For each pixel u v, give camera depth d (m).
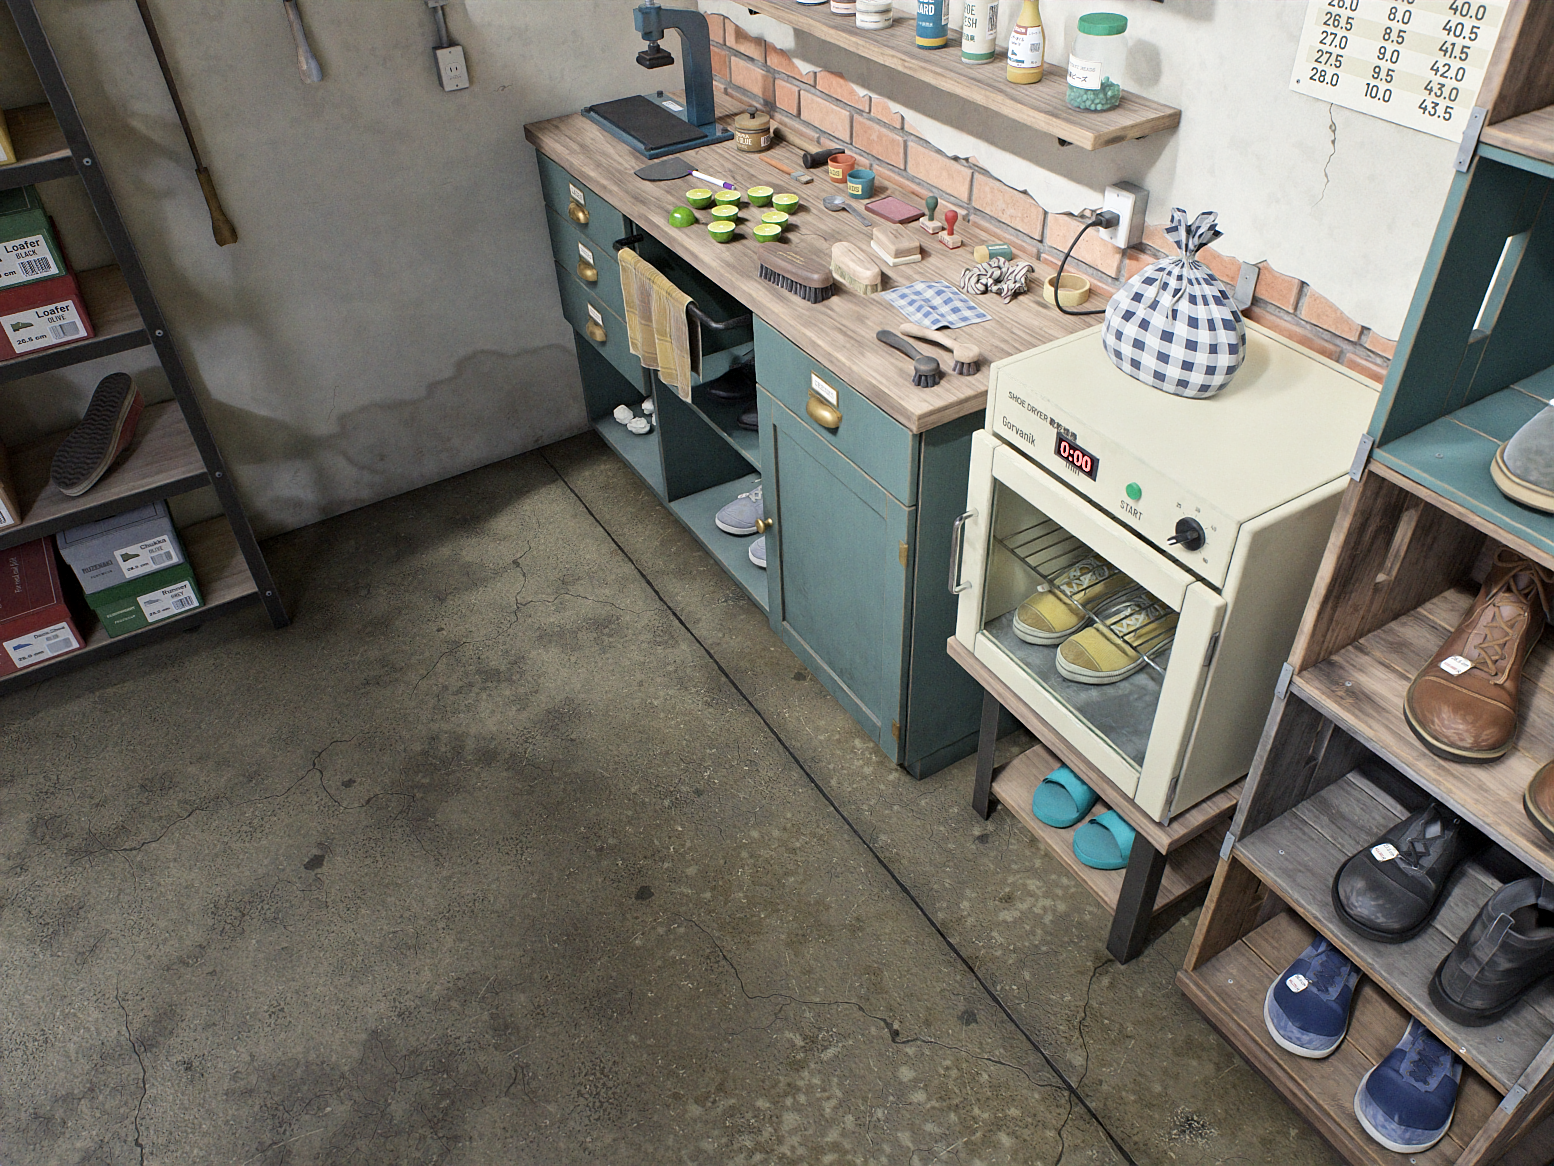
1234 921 1.782
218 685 2.537
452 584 2.771
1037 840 2.146
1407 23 1.355
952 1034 1.864
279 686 2.528
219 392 2.677
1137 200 1.778
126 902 2.115
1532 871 1.549
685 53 2.470
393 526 2.956
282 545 2.912
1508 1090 1.342
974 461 1.685
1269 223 1.620
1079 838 1.991
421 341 2.864
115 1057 1.886
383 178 2.608
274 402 2.757
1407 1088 1.604
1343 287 1.556
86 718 2.475
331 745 2.390
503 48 2.590
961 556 1.932
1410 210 1.439
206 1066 1.869
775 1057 1.846
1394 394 1.144
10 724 2.470
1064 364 1.594
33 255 2.028
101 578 2.402
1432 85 1.356
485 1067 1.851
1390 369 1.137
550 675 2.523
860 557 2.019
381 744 2.387
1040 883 2.074
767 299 1.949
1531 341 1.234
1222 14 1.565
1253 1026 1.737
